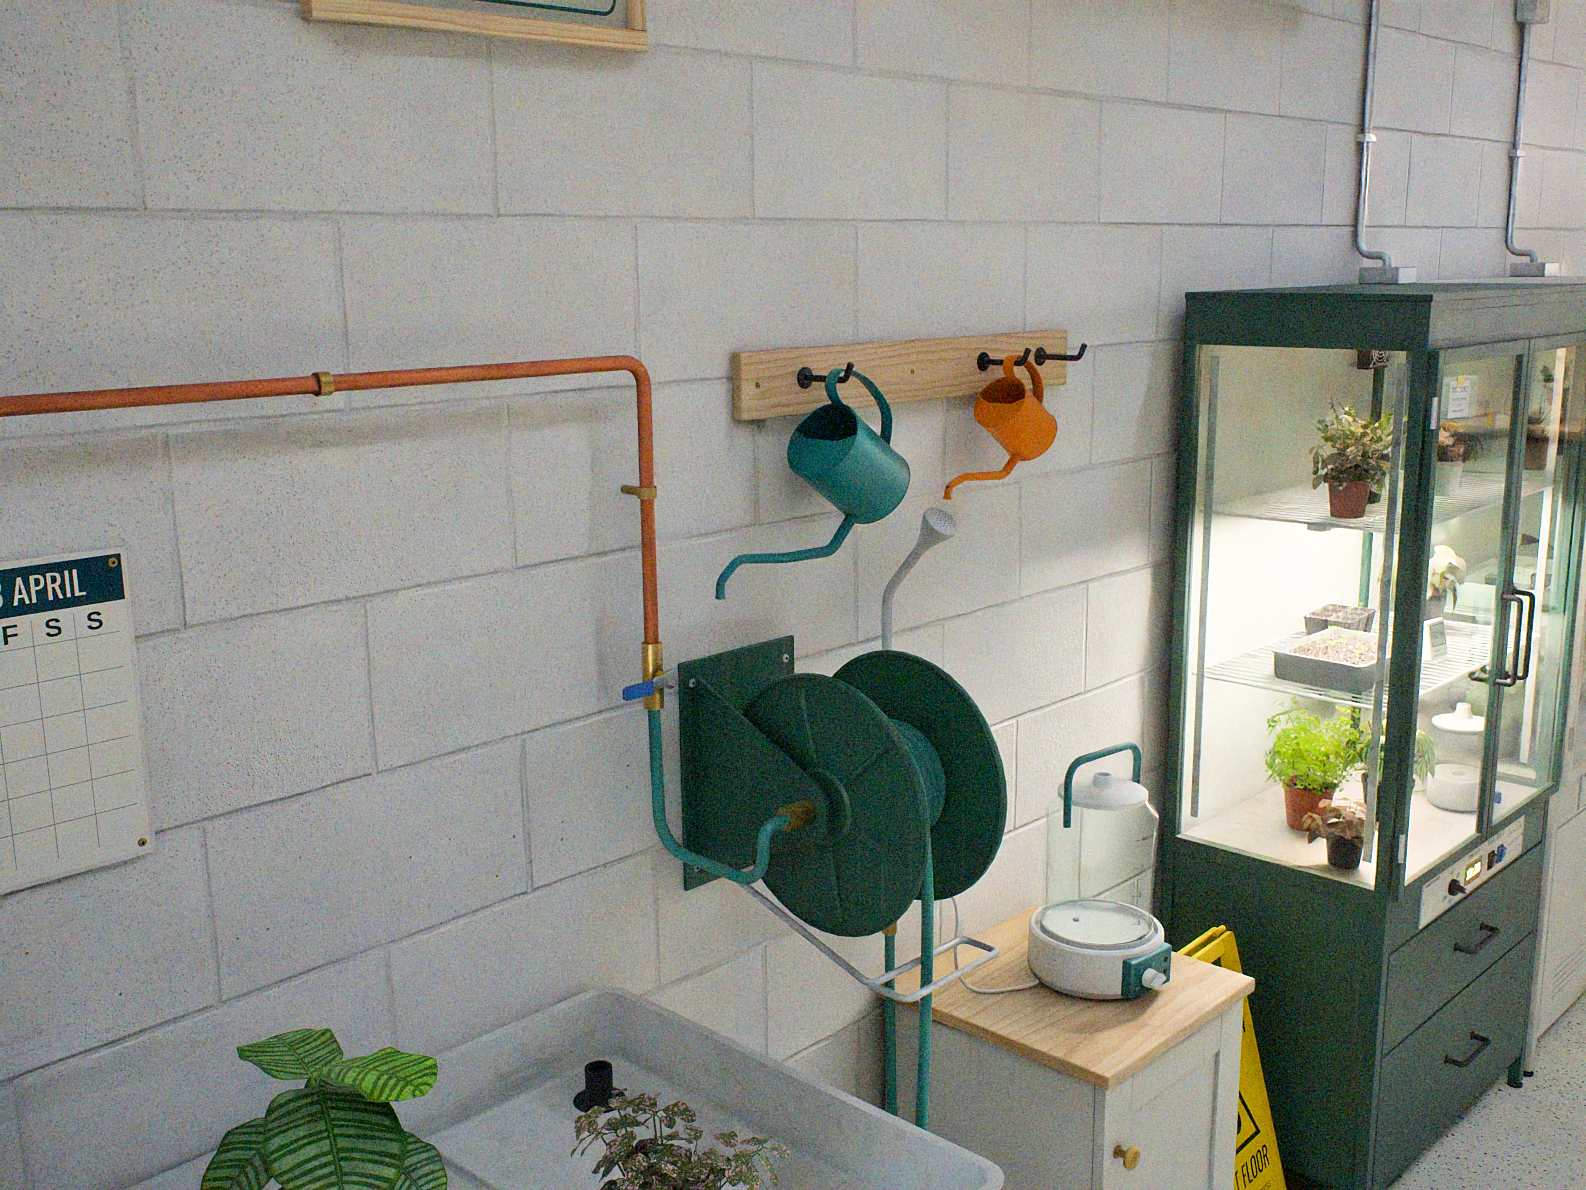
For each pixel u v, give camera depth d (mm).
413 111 1689
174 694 1587
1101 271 2670
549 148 1822
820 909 2038
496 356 1809
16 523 1454
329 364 1659
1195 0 2762
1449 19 3519
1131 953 2402
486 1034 1925
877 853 1951
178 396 1492
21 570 1455
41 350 1448
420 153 1702
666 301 1982
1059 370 2587
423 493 1764
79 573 1494
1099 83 2589
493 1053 1921
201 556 1587
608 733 2013
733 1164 1483
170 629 1574
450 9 1678
